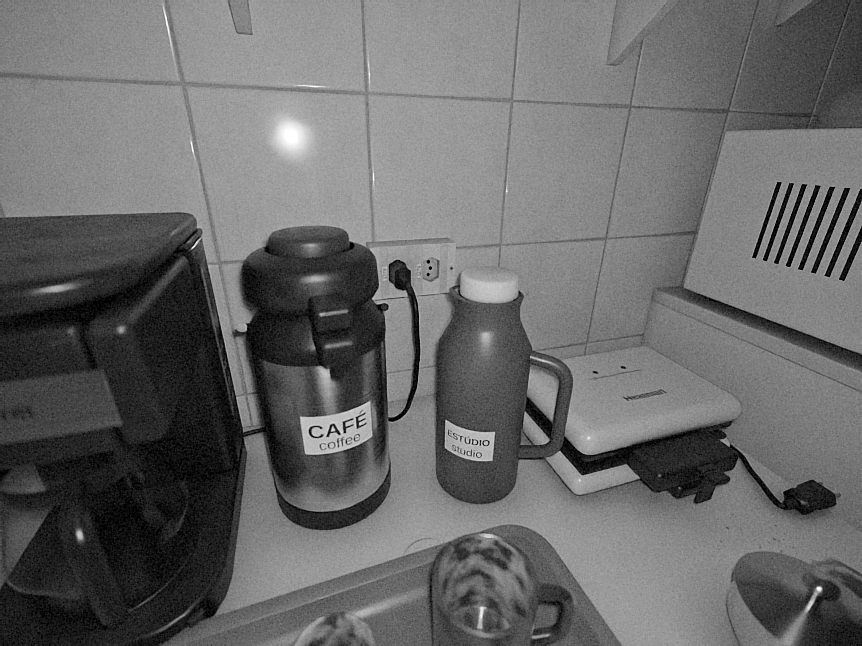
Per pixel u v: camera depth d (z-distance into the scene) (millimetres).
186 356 336
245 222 519
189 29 431
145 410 259
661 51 603
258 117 480
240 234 522
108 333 235
